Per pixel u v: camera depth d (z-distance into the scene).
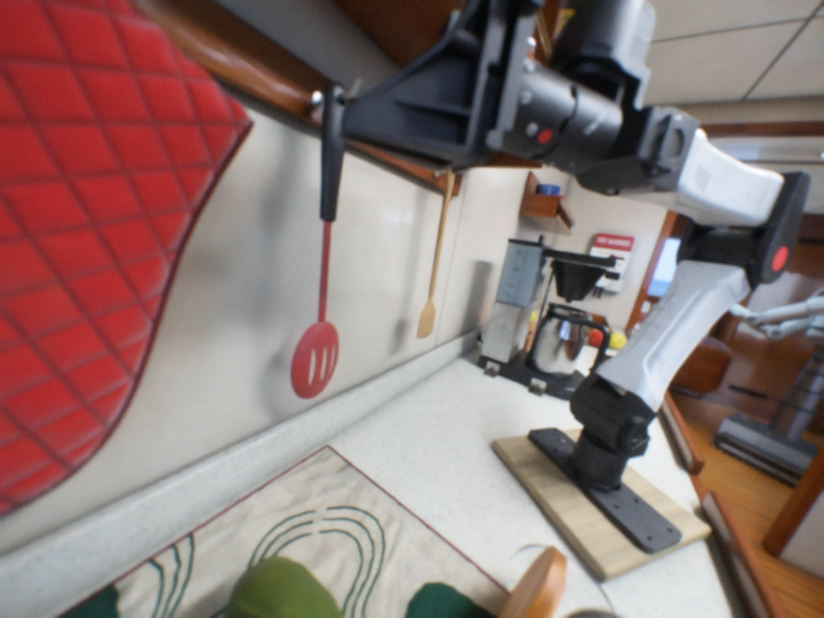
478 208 0.684
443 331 0.708
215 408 0.284
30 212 0.130
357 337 0.438
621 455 0.351
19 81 0.118
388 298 0.478
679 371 2.455
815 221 2.542
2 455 0.141
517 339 0.744
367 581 0.255
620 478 0.374
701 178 0.268
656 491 0.401
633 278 1.523
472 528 0.322
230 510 0.296
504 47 0.186
